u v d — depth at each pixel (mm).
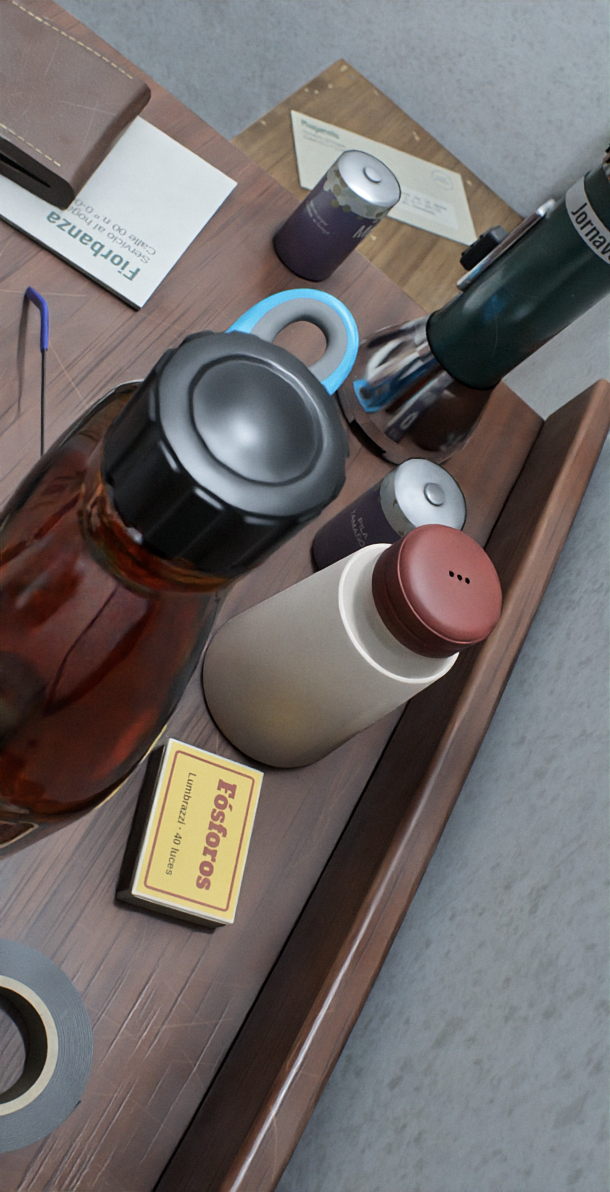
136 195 437
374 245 997
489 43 1051
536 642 420
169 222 441
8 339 377
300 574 407
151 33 1210
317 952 317
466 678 377
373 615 300
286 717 338
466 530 466
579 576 429
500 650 385
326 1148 283
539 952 273
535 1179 210
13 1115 259
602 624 381
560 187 1144
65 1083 270
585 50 1011
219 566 147
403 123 1118
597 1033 230
